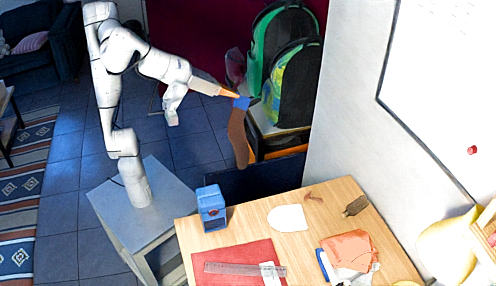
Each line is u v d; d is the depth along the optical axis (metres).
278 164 1.425
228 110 2.618
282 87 1.238
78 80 2.959
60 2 3.014
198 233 0.894
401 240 0.871
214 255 0.835
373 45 0.840
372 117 0.921
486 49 0.479
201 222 0.917
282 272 0.799
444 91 0.617
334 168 1.212
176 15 2.338
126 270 1.535
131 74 3.079
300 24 1.313
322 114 1.221
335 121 1.138
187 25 2.420
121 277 1.501
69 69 2.779
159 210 1.169
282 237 0.889
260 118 1.442
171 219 1.141
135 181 1.084
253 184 1.472
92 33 0.869
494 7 0.430
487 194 0.536
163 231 1.099
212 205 0.825
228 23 2.521
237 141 0.994
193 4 2.327
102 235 1.689
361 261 0.799
